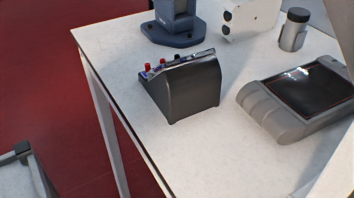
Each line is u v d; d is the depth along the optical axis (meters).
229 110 0.463
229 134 0.424
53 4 2.925
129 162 1.450
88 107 1.756
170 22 0.605
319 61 0.510
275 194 0.351
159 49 0.604
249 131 0.429
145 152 0.410
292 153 0.399
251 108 0.429
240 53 0.595
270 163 0.386
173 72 0.395
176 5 0.603
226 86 0.511
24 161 0.439
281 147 0.407
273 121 0.399
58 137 1.572
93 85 0.688
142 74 0.504
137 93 0.494
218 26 0.685
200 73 0.410
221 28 0.677
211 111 0.461
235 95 0.492
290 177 0.369
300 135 0.394
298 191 0.244
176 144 0.409
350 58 0.140
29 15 2.734
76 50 2.251
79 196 1.306
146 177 1.384
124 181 1.008
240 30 0.620
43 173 0.458
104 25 0.683
